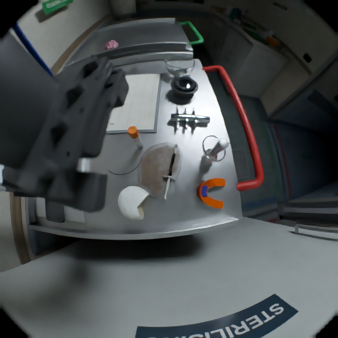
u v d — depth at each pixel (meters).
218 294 0.160
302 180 1.299
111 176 0.257
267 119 1.352
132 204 0.208
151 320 0.109
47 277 0.141
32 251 0.205
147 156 0.268
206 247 0.401
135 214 0.207
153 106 0.288
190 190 0.259
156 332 0.083
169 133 0.280
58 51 0.259
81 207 0.051
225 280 0.199
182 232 0.215
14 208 0.181
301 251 0.178
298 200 1.003
